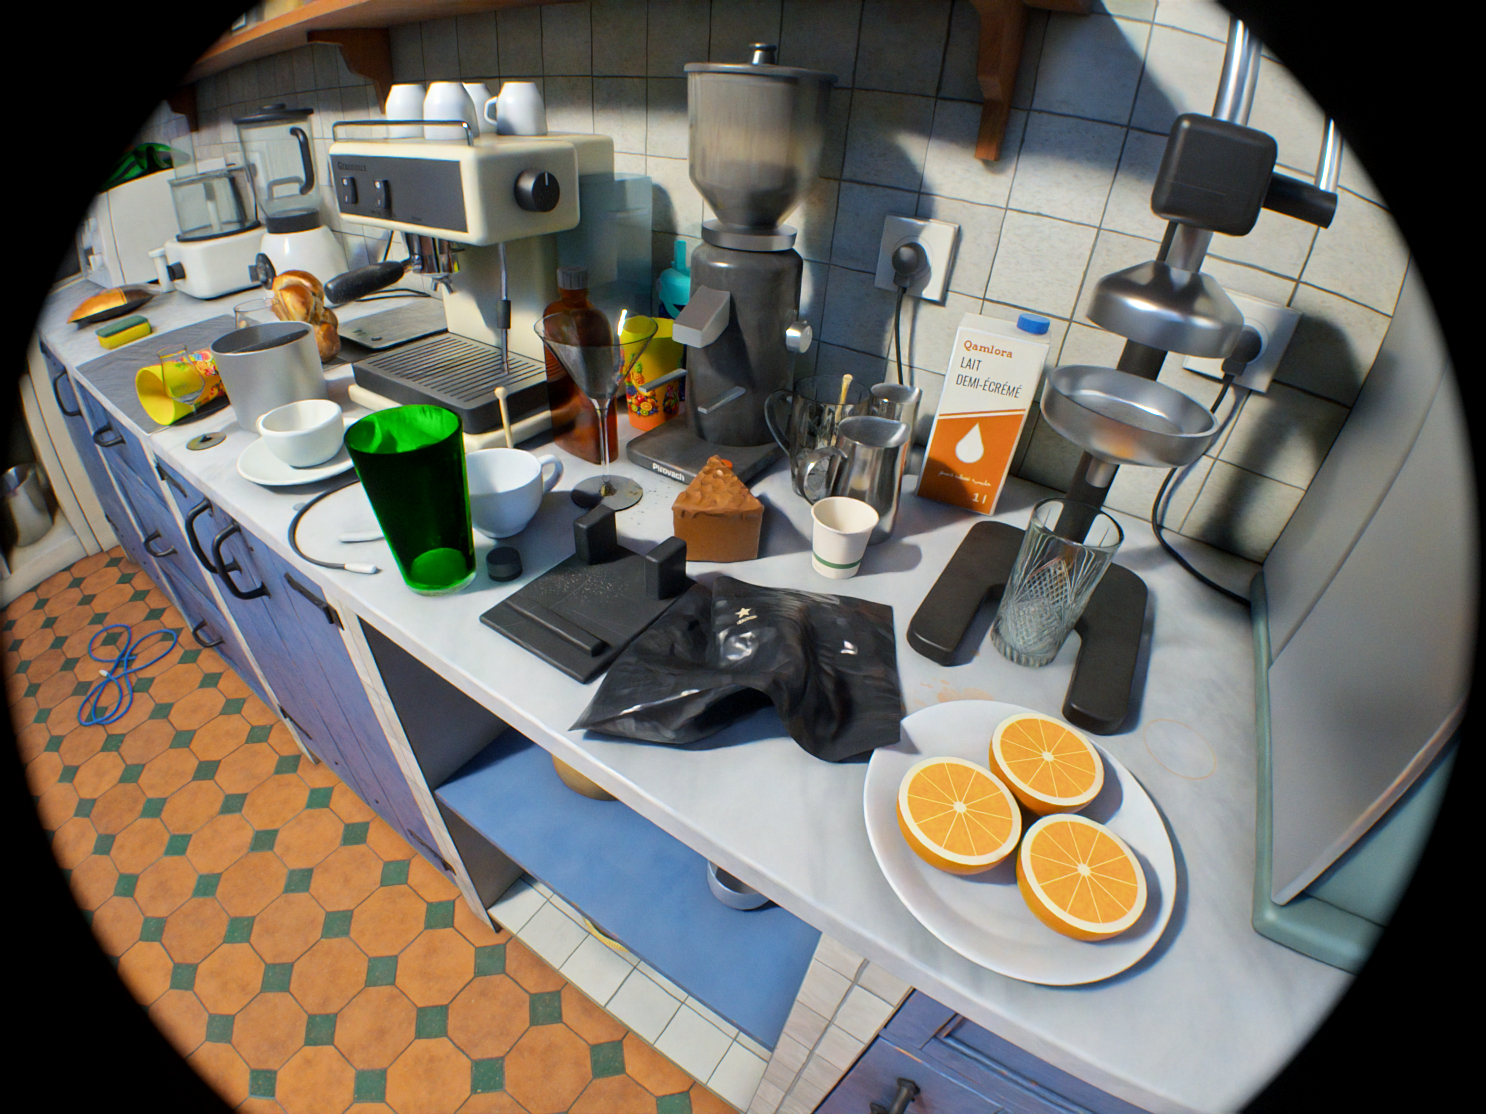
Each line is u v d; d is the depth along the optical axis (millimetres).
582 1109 931
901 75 645
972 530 654
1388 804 263
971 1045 419
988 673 524
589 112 869
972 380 645
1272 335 567
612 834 824
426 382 754
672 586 563
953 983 332
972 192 670
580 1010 1054
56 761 1281
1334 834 294
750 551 616
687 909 753
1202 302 339
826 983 470
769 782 429
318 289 915
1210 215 317
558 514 667
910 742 444
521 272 774
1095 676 497
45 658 1526
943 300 747
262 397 741
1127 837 394
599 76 831
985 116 601
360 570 566
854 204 746
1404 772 253
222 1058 888
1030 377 621
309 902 1146
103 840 1159
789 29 677
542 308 792
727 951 717
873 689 490
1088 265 644
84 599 1733
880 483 618
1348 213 483
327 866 1209
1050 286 675
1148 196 581
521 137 685
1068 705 477
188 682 1536
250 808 1286
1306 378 576
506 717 481
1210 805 428
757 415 744
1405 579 319
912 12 605
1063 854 351
